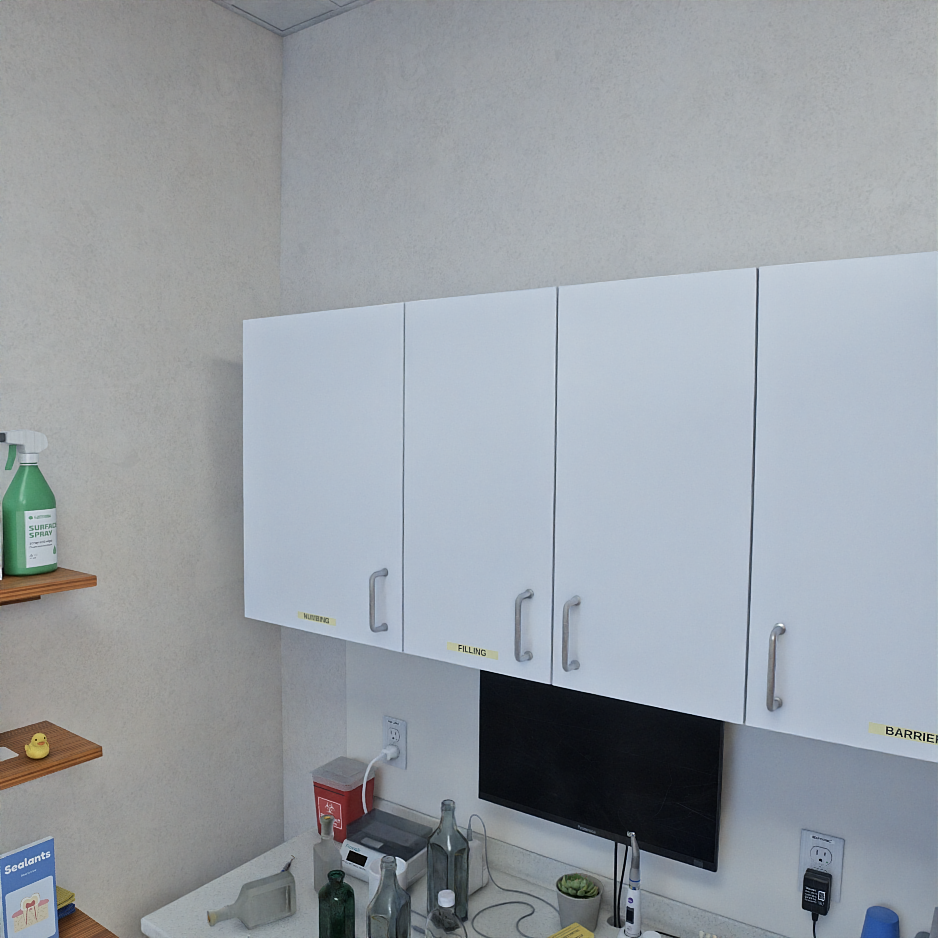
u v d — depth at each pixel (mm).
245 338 1619
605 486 1174
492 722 1601
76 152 1559
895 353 945
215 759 1902
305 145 1951
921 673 940
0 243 1447
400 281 1793
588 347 1181
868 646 974
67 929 1452
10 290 1468
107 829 1668
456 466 1327
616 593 1170
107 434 1646
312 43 1927
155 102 1700
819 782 1302
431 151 1731
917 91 1191
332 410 1485
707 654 1094
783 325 1020
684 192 1412
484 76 1645
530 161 1590
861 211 1247
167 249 1745
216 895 1554
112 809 1677
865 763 1260
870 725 975
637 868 1359
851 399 976
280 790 2079
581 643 1206
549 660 1239
